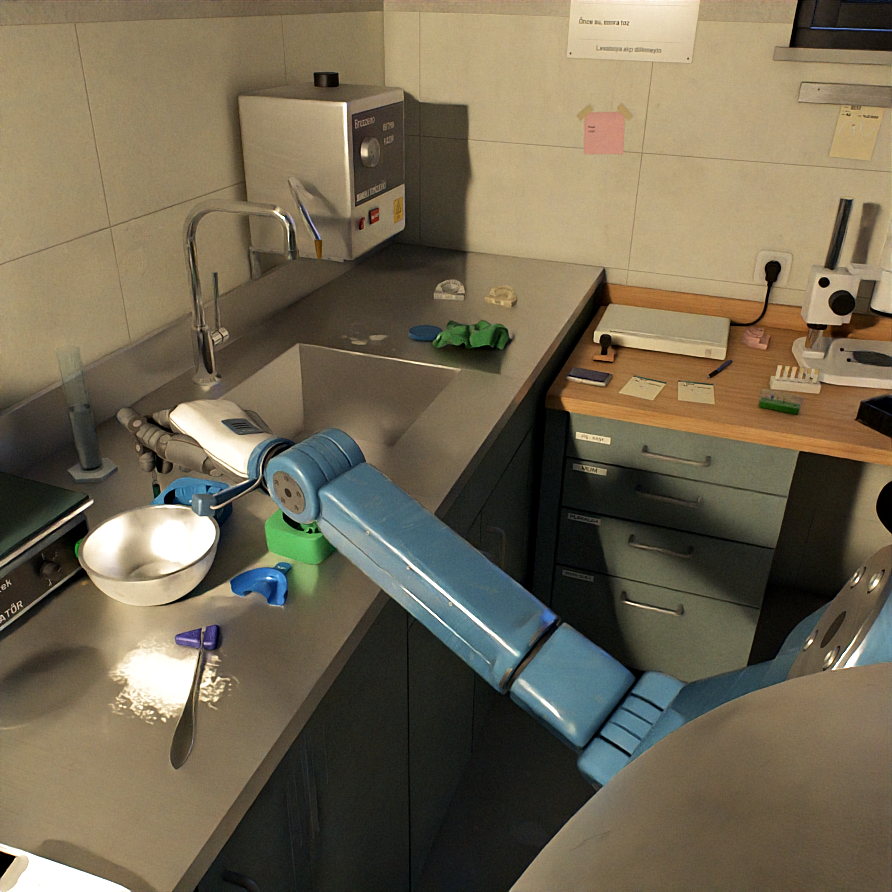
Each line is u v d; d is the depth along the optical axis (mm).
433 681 1410
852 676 126
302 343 1745
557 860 116
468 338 1732
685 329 2037
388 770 1256
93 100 1294
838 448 1625
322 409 1801
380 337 1784
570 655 726
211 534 1053
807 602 2450
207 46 1528
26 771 790
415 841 1484
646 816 108
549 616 767
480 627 751
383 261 2276
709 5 1919
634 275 2251
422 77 2209
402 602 812
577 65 2069
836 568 2430
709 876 91
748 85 1964
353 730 1080
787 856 89
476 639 759
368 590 1036
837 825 91
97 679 896
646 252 2214
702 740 122
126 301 1444
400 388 1710
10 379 1237
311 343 1746
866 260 2044
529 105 2149
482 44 2122
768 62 1930
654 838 102
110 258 1389
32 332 1261
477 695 1764
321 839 1040
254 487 862
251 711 861
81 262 1330
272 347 1723
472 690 1710
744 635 1904
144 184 1435
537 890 112
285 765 898
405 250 2375
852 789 95
